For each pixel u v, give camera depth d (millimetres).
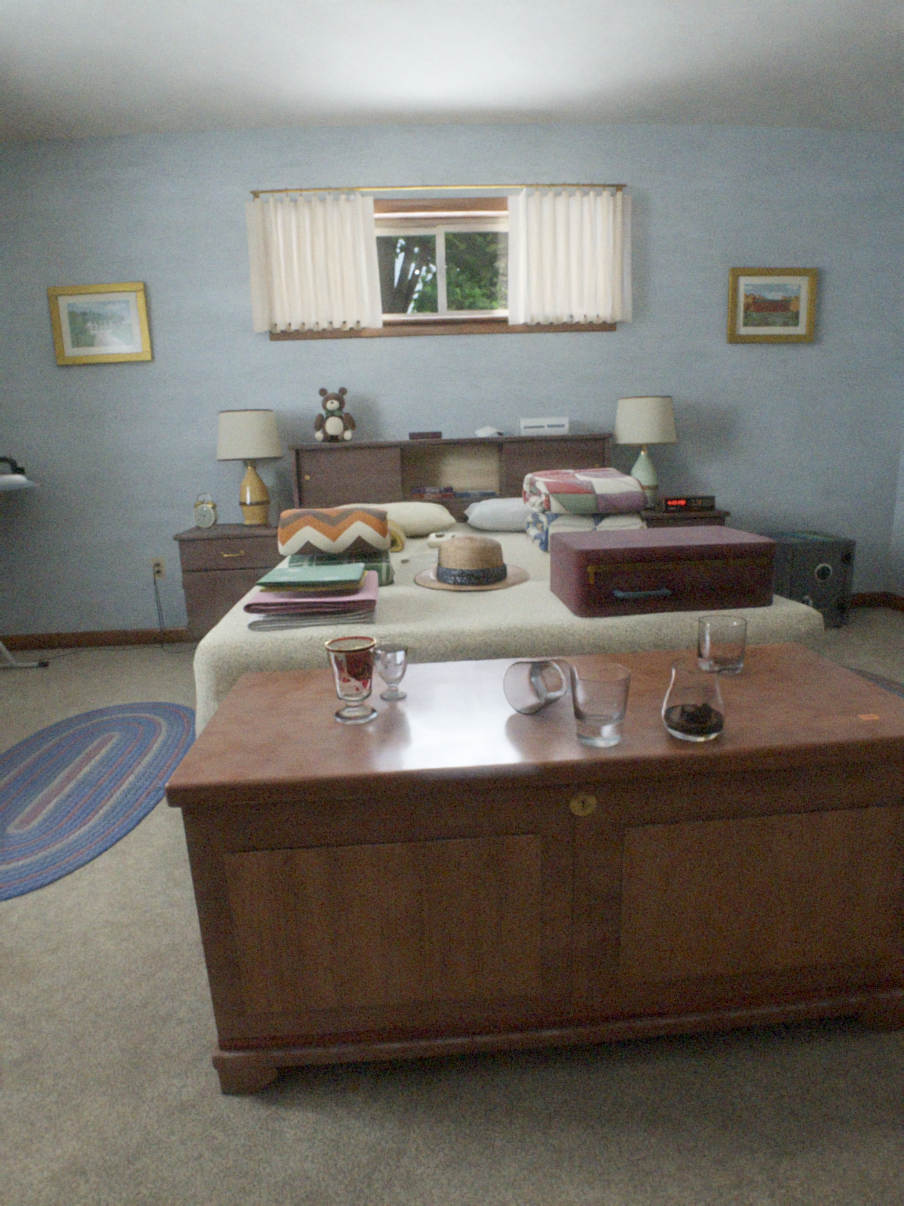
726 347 3445
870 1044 1075
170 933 1411
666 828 977
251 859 949
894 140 3258
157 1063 1100
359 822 950
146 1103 1026
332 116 3013
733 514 3645
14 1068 1086
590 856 985
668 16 2322
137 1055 1114
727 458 3575
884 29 2377
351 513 1881
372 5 2221
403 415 3429
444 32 2397
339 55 2520
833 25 2363
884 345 3487
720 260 3347
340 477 3263
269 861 951
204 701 1444
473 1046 1036
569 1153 932
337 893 969
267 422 3168
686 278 3358
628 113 3072
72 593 3530
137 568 3521
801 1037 1099
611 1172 904
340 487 3274
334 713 1130
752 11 2288
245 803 918
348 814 946
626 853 982
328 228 3118
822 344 3469
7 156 3048
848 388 3528
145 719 2566
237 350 3311
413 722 1082
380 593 1815
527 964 1016
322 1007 1013
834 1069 1035
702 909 1013
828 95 2894
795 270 3344
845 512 3680
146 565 3521
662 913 1010
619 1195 872
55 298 3172
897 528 3681
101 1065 1094
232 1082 1035
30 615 3542
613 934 1018
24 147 3044
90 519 3450
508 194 3223
